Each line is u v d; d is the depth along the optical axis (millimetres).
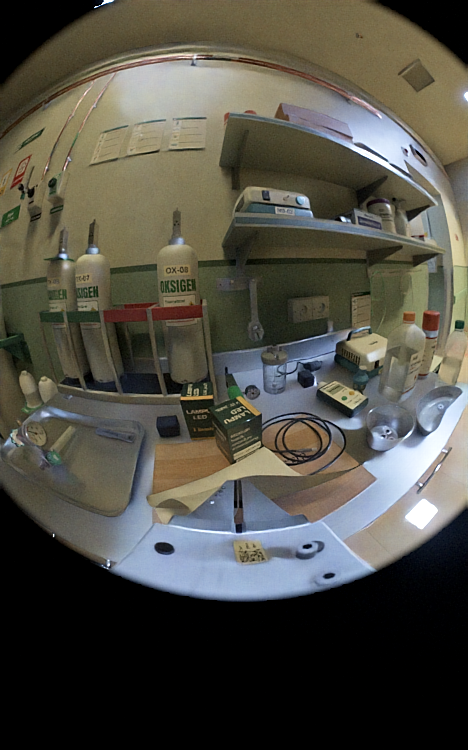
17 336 341
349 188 711
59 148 386
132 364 487
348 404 304
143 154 508
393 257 794
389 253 603
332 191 685
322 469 170
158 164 525
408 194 620
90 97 375
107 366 376
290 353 623
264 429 298
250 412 232
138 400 369
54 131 347
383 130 846
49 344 433
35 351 405
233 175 583
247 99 587
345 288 705
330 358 608
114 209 499
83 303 350
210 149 565
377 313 765
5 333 291
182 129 530
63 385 315
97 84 362
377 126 826
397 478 90
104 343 379
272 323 633
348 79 787
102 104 414
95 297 369
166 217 544
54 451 93
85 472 109
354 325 720
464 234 1443
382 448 161
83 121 382
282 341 644
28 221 380
